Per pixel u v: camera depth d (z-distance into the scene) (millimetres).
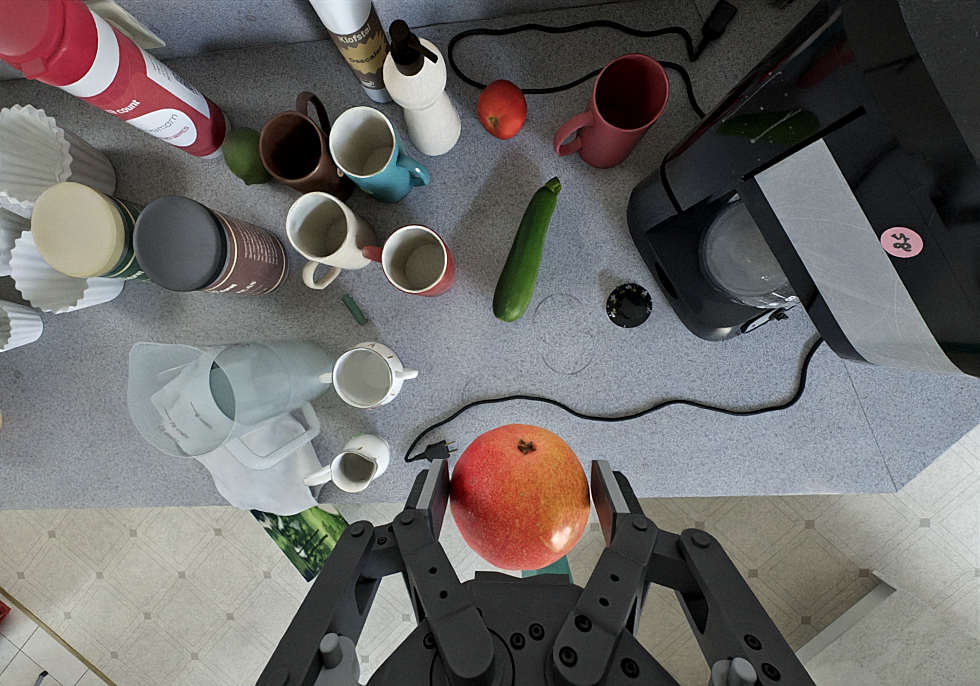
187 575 1650
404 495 549
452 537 1533
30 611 1737
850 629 1336
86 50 329
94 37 332
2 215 496
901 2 152
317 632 99
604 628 90
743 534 1439
